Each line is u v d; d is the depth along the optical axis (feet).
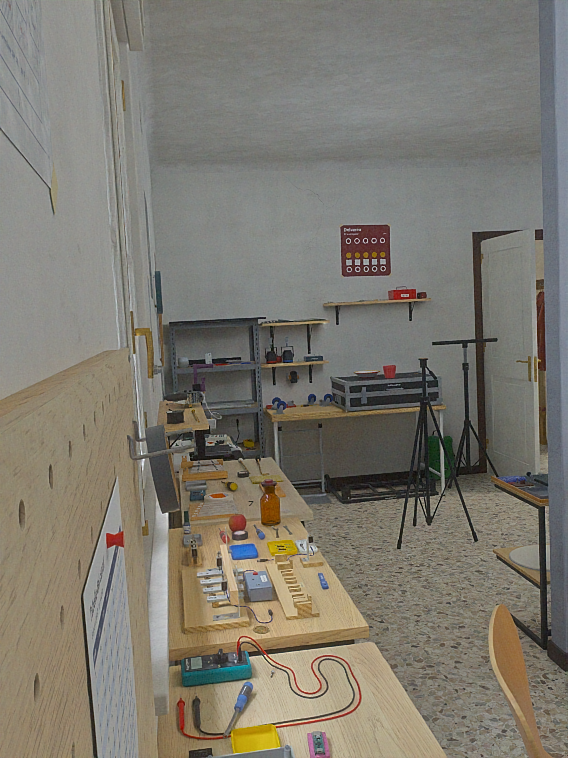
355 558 14.860
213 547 7.638
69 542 0.921
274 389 20.673
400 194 20.791
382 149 19.214
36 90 1.416
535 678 9.760
